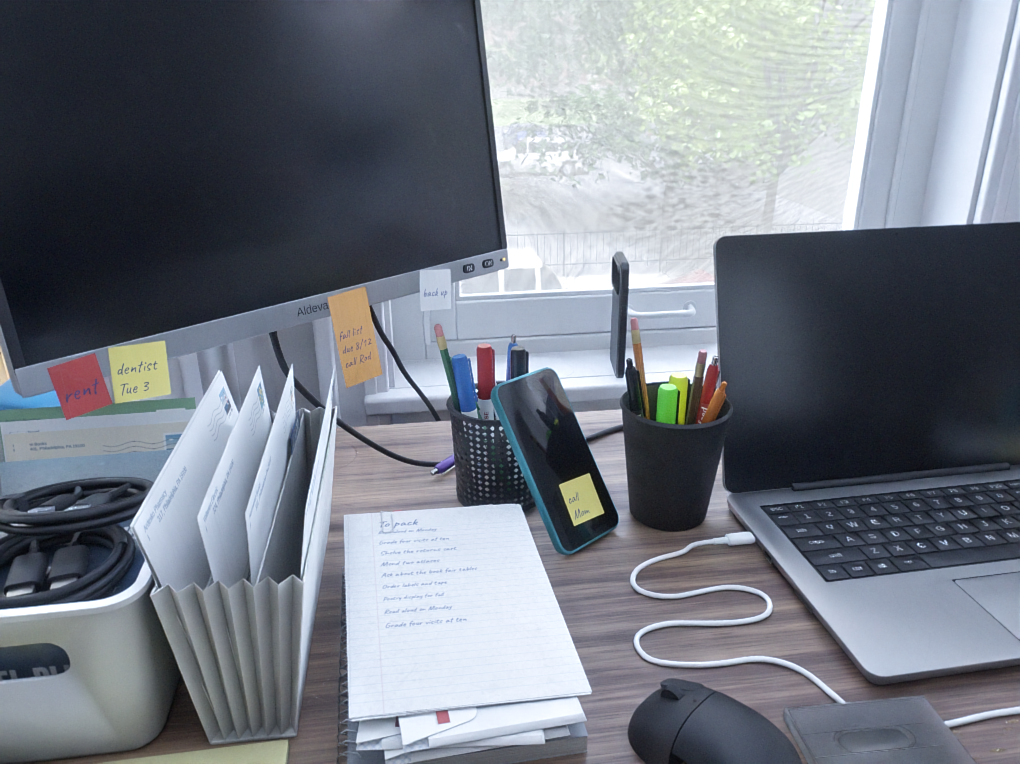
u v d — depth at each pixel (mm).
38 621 435
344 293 667
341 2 632
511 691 478
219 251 589
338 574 649
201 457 558
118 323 545
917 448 758
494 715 463
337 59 636
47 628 438
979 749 484
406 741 443
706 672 545
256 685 488
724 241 713
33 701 457
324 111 634
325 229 648
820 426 741
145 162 544
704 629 585
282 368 665
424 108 702
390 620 532
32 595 463
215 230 585
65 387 525
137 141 539
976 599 593
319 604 615
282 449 584
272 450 540
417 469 809
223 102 577
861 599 594
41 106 497
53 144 504
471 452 708
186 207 568
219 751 480
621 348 1124
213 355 793
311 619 555
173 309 570
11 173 490
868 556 644
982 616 575
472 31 729
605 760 479
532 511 735
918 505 713
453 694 473
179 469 517
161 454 639
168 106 550
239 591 459
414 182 705
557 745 479
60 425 630
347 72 644
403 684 479
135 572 510
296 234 631
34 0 487
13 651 455
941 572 623
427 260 726
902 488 741
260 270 613
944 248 748
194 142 566
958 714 509
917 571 625
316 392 1115
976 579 615
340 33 635
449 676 487
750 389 727
